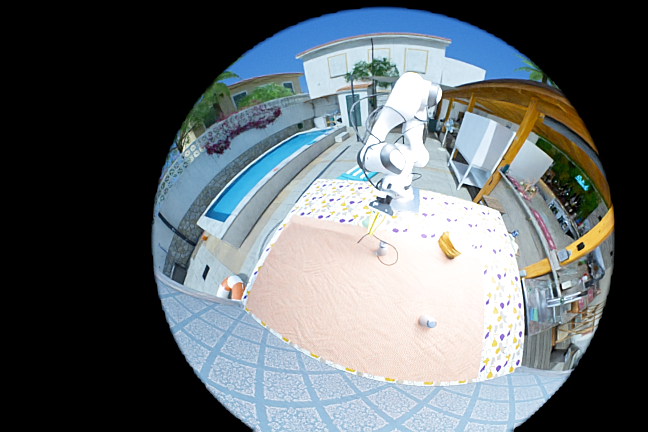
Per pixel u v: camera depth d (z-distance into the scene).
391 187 0.357
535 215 0.875
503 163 1.317
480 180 2.391
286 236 0.730
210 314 0.194
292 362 0.292
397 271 0.622
